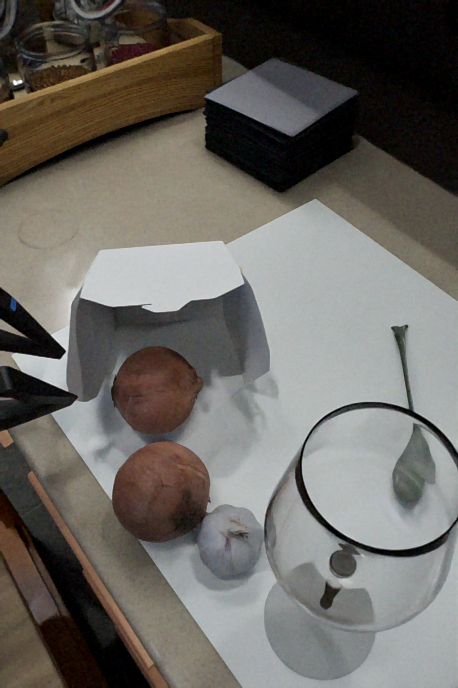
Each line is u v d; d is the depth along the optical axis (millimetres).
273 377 567
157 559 458
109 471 505
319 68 952
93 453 516
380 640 422
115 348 587
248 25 1053
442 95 892
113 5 763
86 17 781
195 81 837
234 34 1030
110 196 743
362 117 859
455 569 453
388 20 903
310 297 632
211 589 444
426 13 847
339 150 791
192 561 457
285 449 518
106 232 700
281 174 727
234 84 759
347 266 662
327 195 744
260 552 462
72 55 749
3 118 699
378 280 648
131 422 490
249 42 1010
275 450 518
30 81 762
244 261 667
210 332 600
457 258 672
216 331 601
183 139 823
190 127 842
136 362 487
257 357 516
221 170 777
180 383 486
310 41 1013
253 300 488
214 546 427
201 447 520
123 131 836
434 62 876
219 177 767
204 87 854
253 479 500
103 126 791
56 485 498
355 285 644
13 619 534
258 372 521
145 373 478
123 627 457
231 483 498
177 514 423
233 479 500
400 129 840
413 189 752
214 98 737
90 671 1099
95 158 794
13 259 671
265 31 1037
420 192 749
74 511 484
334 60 970
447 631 425
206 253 530
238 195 744
